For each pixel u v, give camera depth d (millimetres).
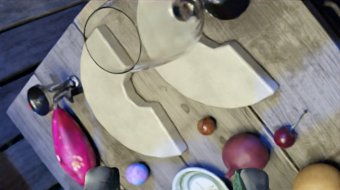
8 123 891
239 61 536
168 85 632
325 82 516
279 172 594
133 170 687
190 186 670
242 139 563
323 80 516
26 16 1082
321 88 521
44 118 799
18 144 881
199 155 652
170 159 683
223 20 554
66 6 1200
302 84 532
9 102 919
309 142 555
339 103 516
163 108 652
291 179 588
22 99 813
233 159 556
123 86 644
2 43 989
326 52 502
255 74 533
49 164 845
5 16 1036
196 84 579
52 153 827
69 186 839
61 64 725
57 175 846
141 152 673
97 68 654
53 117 725
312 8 507
